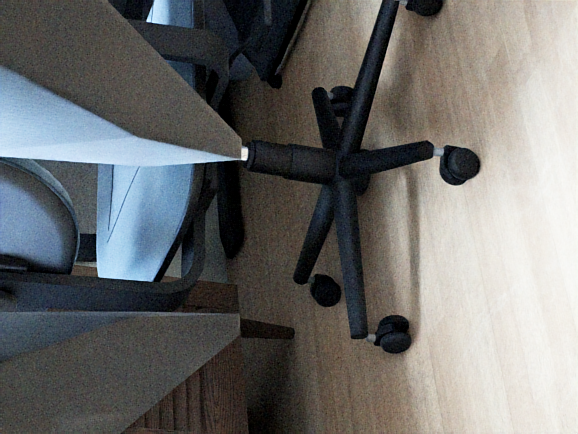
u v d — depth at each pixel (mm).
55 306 2097
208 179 2076
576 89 1863
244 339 3141
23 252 2014
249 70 3374
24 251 2012
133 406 87
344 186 2342
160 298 2106
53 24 79
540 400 1842
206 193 2178
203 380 2610
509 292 1966
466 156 2100
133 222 2171
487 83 2125
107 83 84
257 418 2974
